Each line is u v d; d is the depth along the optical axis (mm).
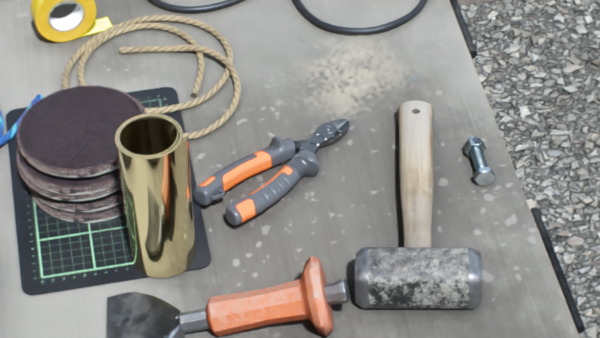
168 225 1621
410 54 1897
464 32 2053
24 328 1626
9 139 1811
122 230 1713
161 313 1611
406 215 1677
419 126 1769
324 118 1826
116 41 1932
